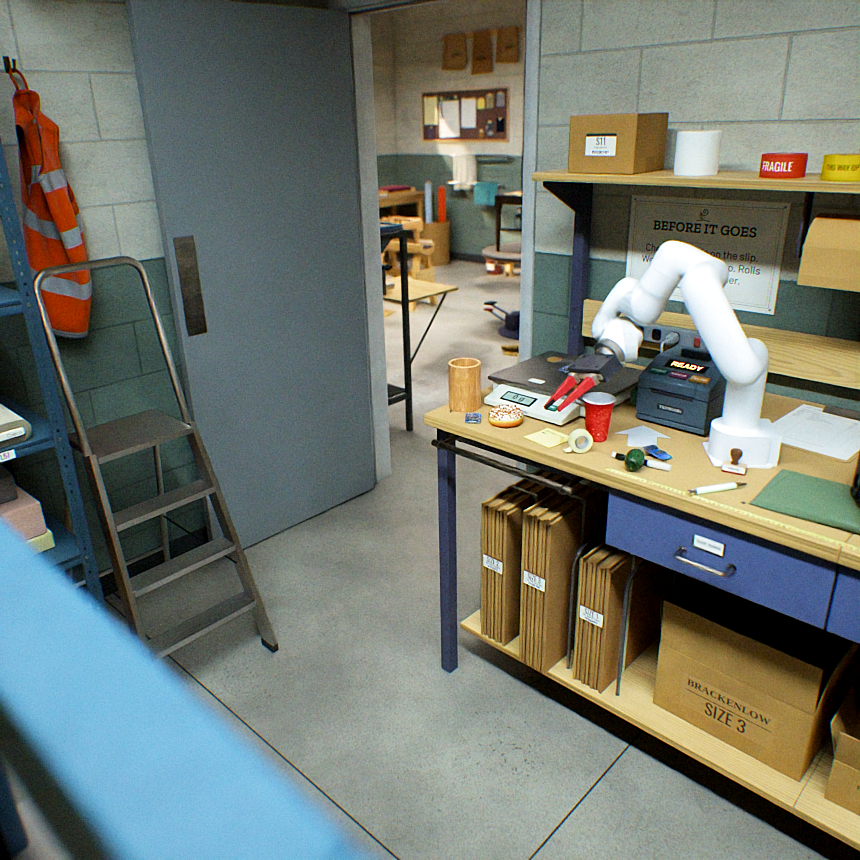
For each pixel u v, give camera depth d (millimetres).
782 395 2130
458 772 2046
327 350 3188
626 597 1934
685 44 2035
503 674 2397
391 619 2677
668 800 1943
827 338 1959
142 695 375
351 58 2961
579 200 2310
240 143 2663
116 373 2691
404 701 2300
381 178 9285
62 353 2535
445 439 2098
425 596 2798
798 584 1477
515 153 8163
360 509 3434
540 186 2483
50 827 385
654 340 2268
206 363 2787
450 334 6108
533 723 2201
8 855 951
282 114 2753
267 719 2249
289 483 3222
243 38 2573
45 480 2599
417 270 6757
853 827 1662
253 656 2515
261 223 2805
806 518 1472
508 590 2196
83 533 2082
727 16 1943
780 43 1878
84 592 2795
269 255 2865
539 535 1995
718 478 1657
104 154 2476
